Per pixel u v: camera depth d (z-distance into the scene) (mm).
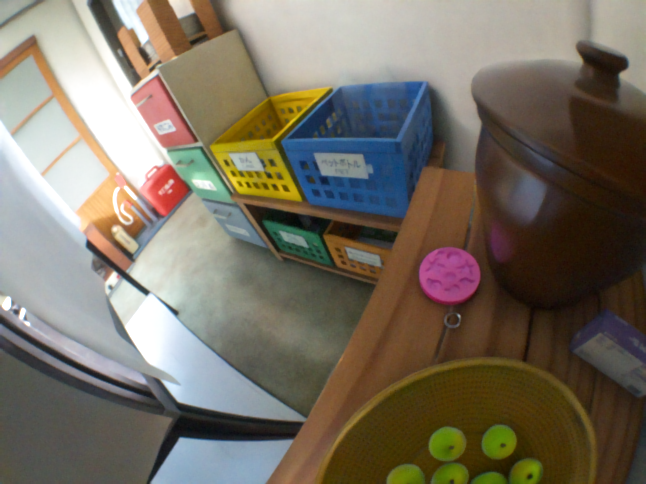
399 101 763
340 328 951
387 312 319
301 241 1029
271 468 477
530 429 152
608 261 112
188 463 508
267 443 532
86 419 97
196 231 1705
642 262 96
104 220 1708
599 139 89
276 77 947
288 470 211
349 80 822
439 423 201
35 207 291
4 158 226
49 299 137
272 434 360
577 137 99
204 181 1031
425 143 696
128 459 114
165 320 937
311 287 1120
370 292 1016
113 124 1633
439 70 641
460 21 491
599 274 123
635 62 150
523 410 169
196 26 713
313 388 816
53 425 72
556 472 100
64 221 441
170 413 176
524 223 167
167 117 784
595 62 94
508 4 379
